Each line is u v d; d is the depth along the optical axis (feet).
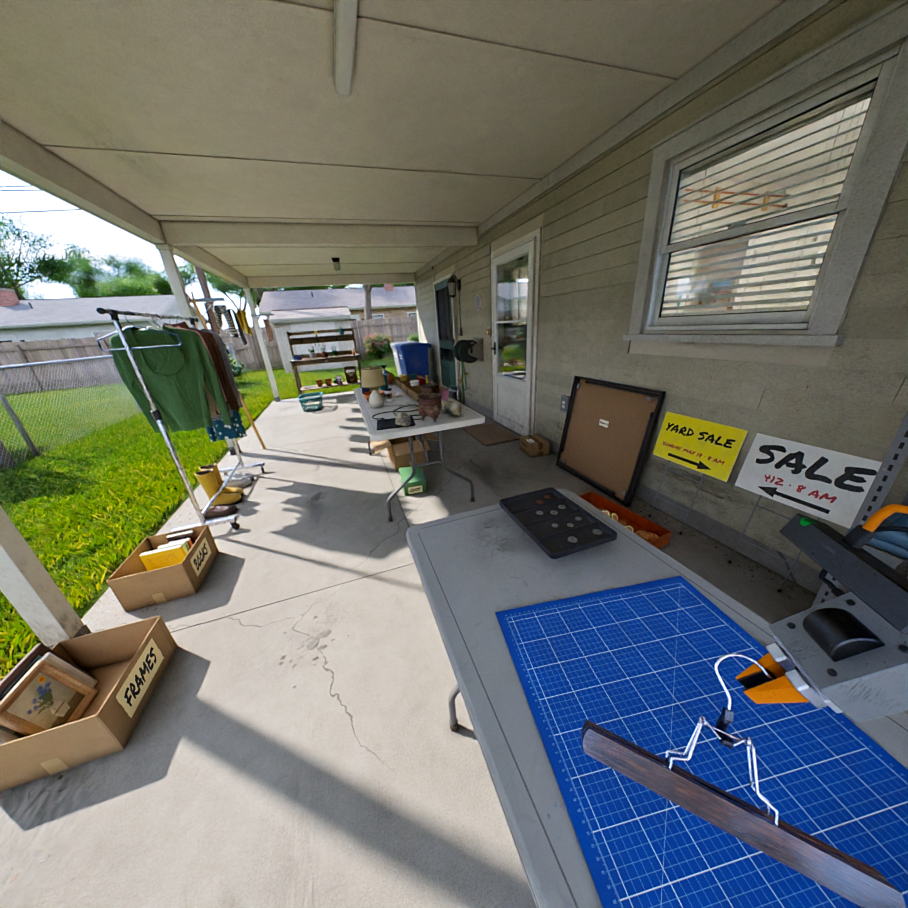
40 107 5.055
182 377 7.460
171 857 2.897
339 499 8.892
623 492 7.692
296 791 3.259
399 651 4.594
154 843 2.985
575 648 1.963
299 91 5.112
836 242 4.176
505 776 1.441
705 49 4.860
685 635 1.993
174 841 2.989
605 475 8.268
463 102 5.641
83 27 3.853
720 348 5.657
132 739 3.789
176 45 4.172
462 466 10.391
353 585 5.847
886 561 3.453
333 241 11.596
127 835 3.046
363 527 7.549
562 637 2.035
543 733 1.572
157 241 9.932
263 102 5.294
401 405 8.393
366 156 7.164
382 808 3.101
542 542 2.755
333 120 5.869
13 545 4.214
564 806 1.341
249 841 2.957
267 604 5.567
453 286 15.662
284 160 7.086
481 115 6.031
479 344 14.548
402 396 9.573
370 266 19.579
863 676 0.890
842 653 0.935
